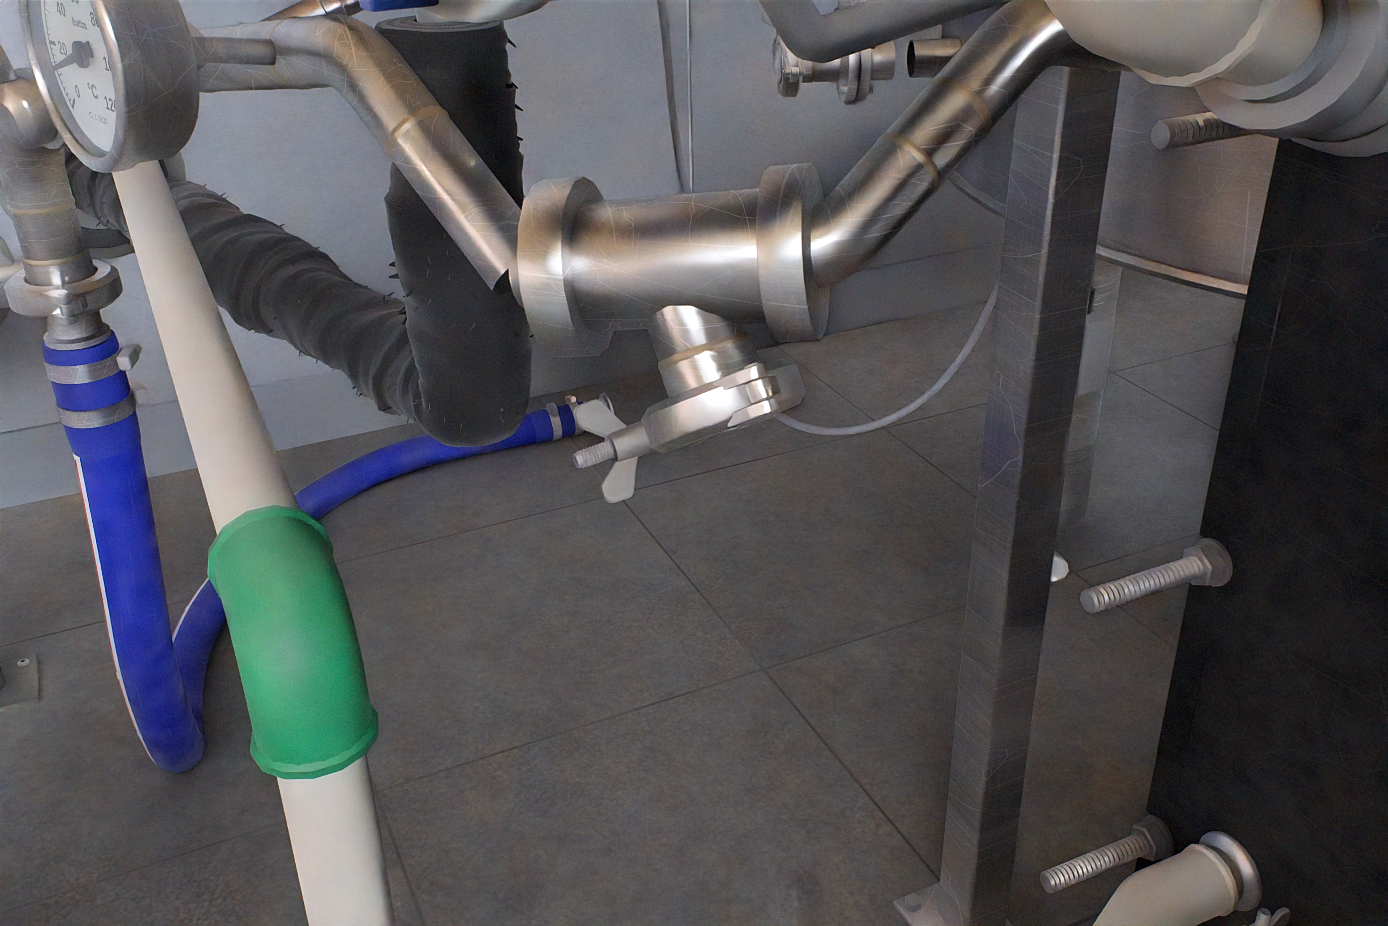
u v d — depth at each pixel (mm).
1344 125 406
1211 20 321
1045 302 773
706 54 1807
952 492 1658
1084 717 1276
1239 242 1079
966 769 966
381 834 1153
